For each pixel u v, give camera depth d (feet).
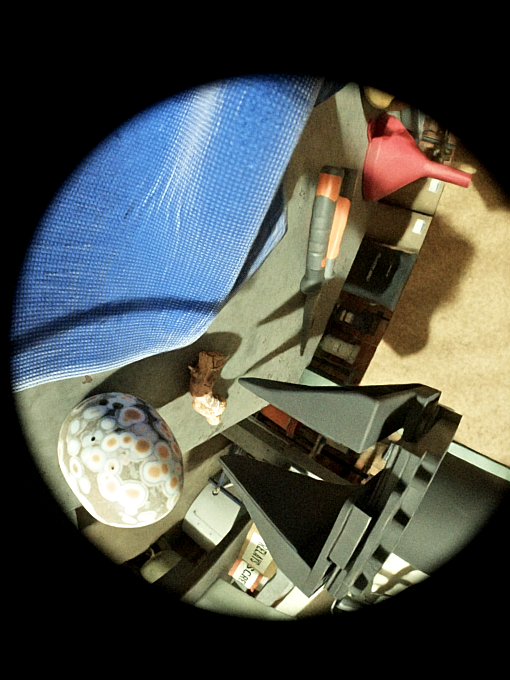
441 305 1.168
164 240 0.291
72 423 0.253
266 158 0.212
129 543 5.017
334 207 0.635
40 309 0.214
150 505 0.235
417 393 0.385
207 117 0.191
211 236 0.278
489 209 1.040
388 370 1.283
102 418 0.260
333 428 0.298
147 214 0.272
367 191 1.001
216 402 0.585
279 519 0.366
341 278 1.324
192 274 0.332
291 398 0.350
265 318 0.723
